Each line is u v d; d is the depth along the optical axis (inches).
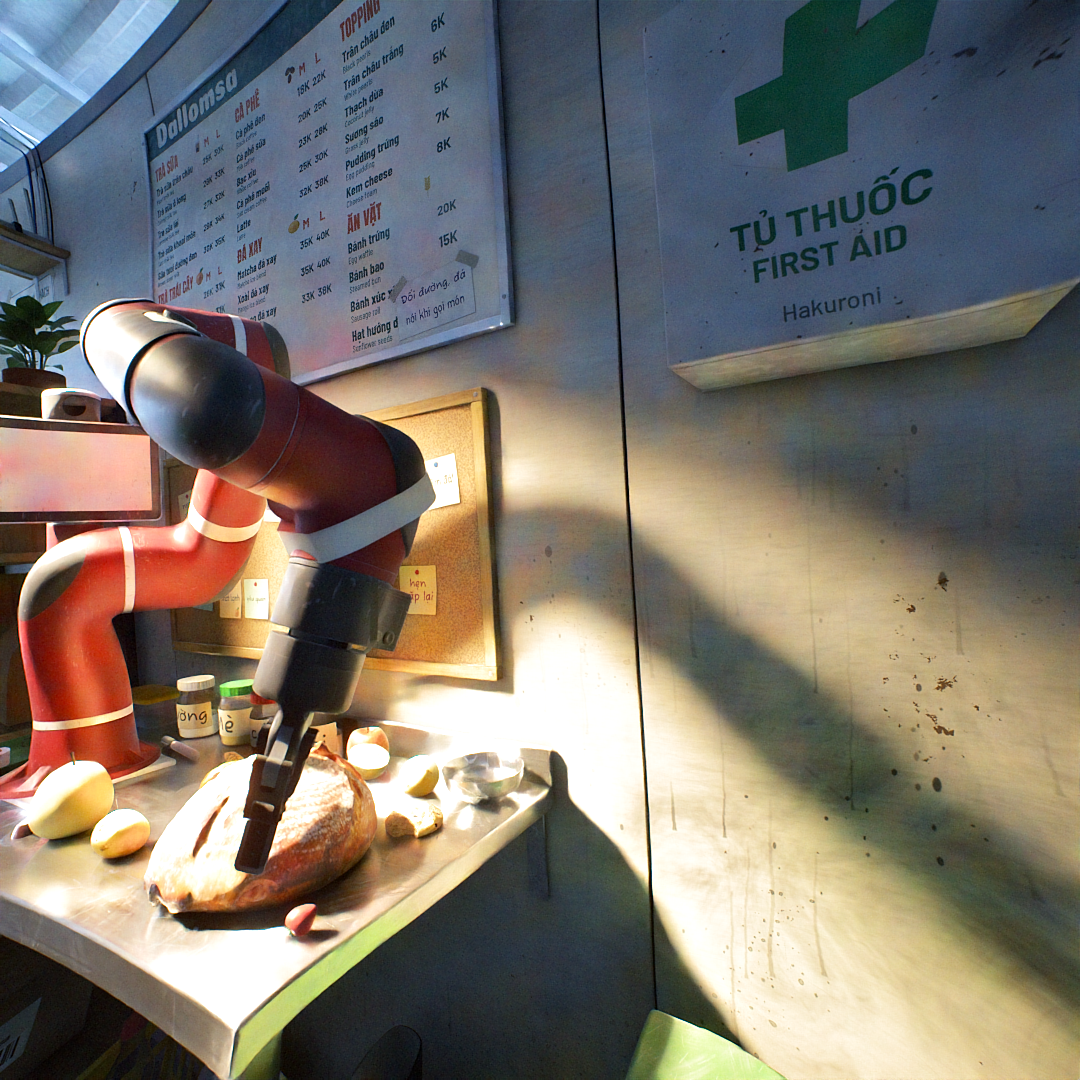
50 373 56.15
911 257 18.96
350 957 19.96
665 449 28.89
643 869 29.88
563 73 31.44
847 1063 25.36
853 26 19.96
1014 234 17.76
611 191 30.32
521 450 33.30
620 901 30.57
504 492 33.97
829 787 25.26
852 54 19.91
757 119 21.39
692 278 22.87
